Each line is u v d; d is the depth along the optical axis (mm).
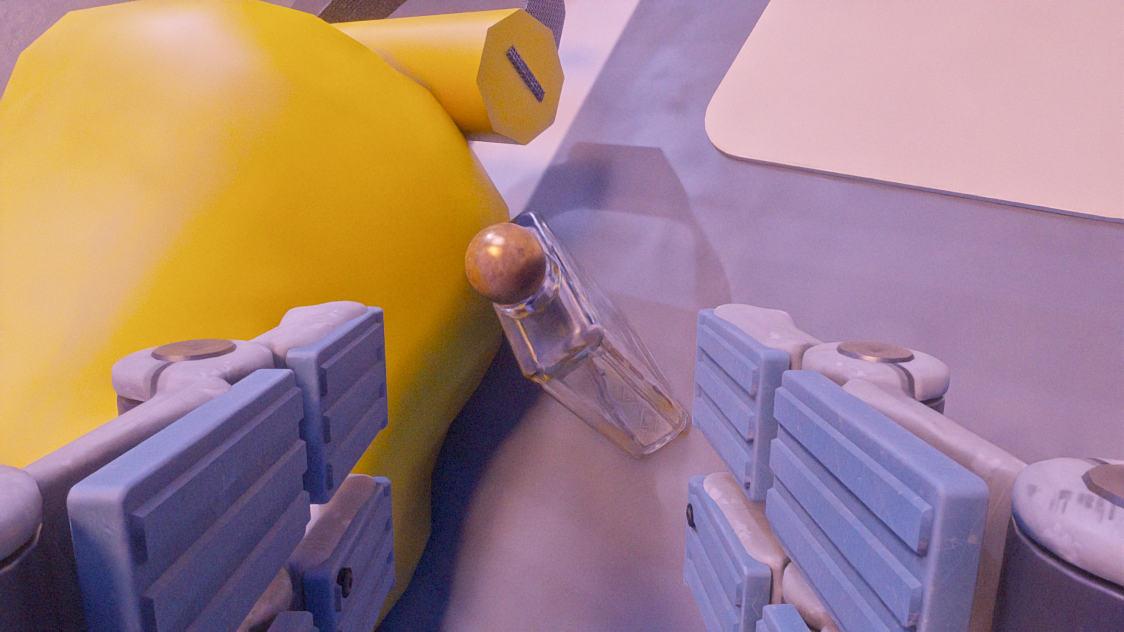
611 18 312
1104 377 156
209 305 144
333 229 159
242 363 67
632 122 272
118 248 143
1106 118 181
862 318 189
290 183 154
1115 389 154
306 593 81
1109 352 158
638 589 183
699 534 104
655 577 183
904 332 182
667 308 222
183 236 147
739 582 84
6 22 482
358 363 88
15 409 124
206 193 149
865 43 232
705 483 105
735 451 84
